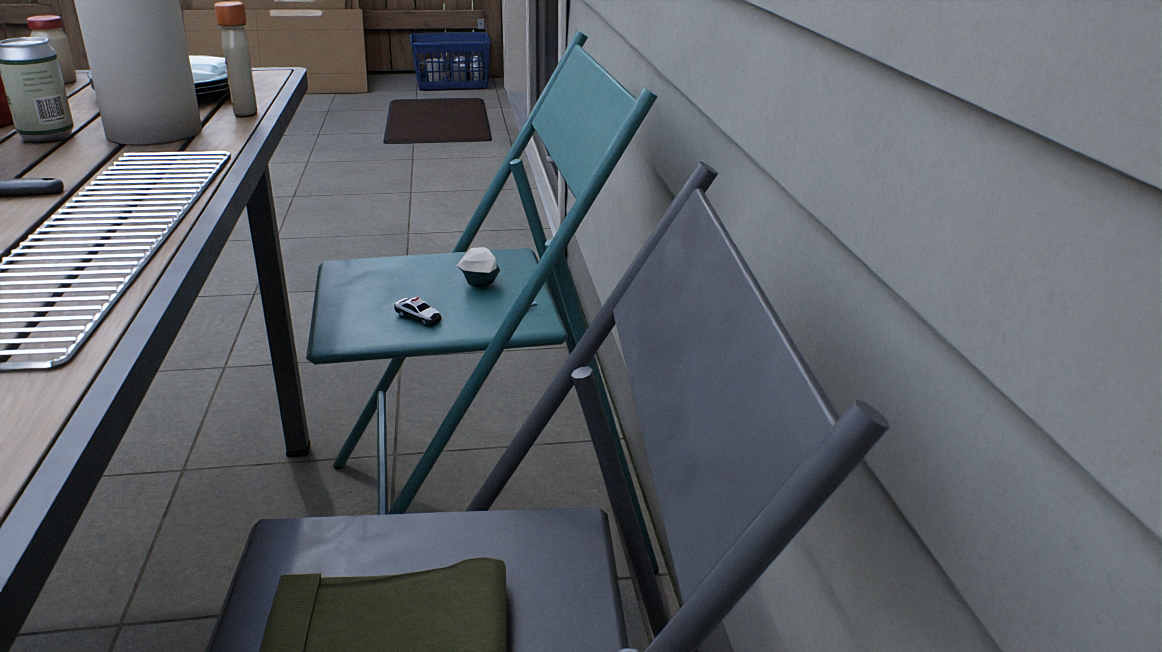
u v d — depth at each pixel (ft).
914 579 2.264
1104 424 1.538
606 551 2.914
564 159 4.213
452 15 15.579
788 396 1.761
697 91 3.884
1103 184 1.546
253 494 5.505
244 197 3.440
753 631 3.565
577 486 5.620
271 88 4.756
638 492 5.575
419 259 4.993
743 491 1.752
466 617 2.559
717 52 3.621
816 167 2.688
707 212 2.560
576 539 2.955
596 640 2.574
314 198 10.269
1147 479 1.445
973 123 1.917
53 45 4.668
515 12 14.479
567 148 4.239
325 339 4.153
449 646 2.469
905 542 2.308
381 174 11.077
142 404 6.386
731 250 2.309
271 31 14.485
